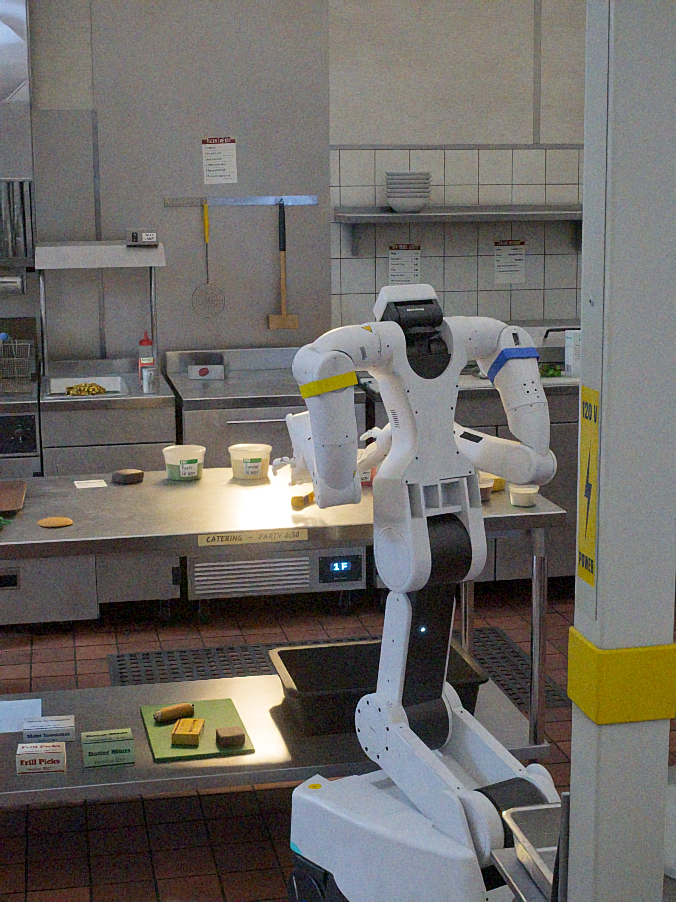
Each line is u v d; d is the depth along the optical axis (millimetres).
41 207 5956
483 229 6343
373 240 6257
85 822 3906
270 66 6036
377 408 5500
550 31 6245
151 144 5997
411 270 6307
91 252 5436
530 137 6311
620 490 1064
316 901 3196
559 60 6276
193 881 3564
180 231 6084
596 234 1052
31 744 3581
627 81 1011
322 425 2952
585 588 1107
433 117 6212
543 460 3109
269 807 3985
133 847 3748
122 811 3965
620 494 1065
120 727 3829
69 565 3347
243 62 6011
